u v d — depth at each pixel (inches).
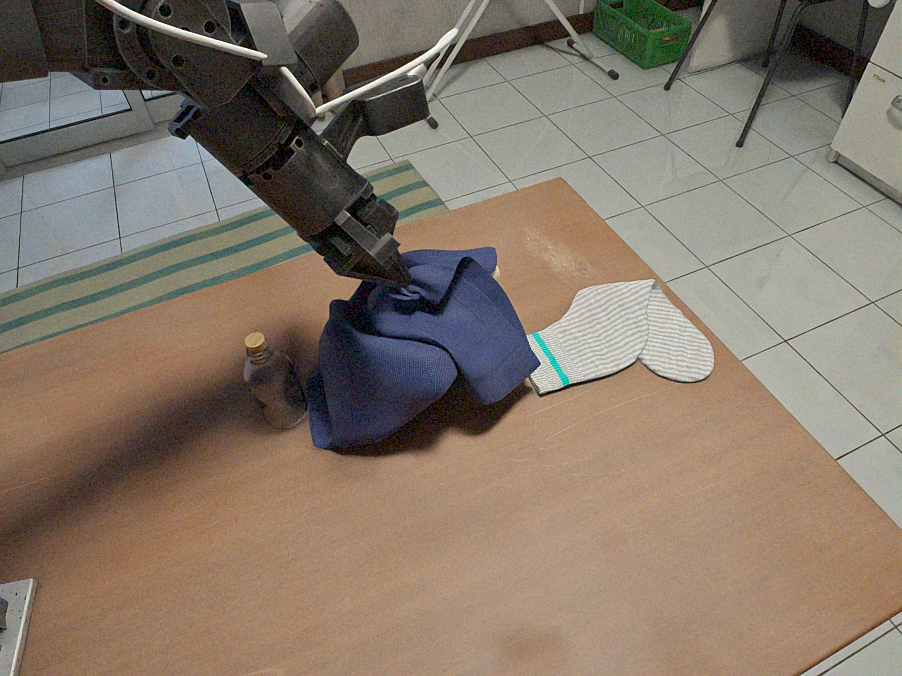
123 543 18.57
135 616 17.14
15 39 9.84
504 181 78.16
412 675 15.92
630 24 94.69
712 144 81.86
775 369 57.30
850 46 91.33
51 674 16.20
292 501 19.29
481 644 16.35
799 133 82.90
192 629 16.87
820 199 73.46
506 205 28.58
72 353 23.70
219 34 11.99
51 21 10.18
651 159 80.10
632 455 19.86
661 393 21.39
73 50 10.65
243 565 18.01
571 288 24.90
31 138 83.64
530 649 16.22
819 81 91.95
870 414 53.67
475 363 18.90
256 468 20.10
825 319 61.06
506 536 18.28
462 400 21.54
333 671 16.06
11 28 9.72
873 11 86.33
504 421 20.91
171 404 21.92
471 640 16.43
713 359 22.08
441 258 20.71
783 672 15.57
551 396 21.50
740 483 19.06
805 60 96.43
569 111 88.67
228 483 19.78
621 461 19.74
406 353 18.22
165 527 18.87
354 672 16.02
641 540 18.02
